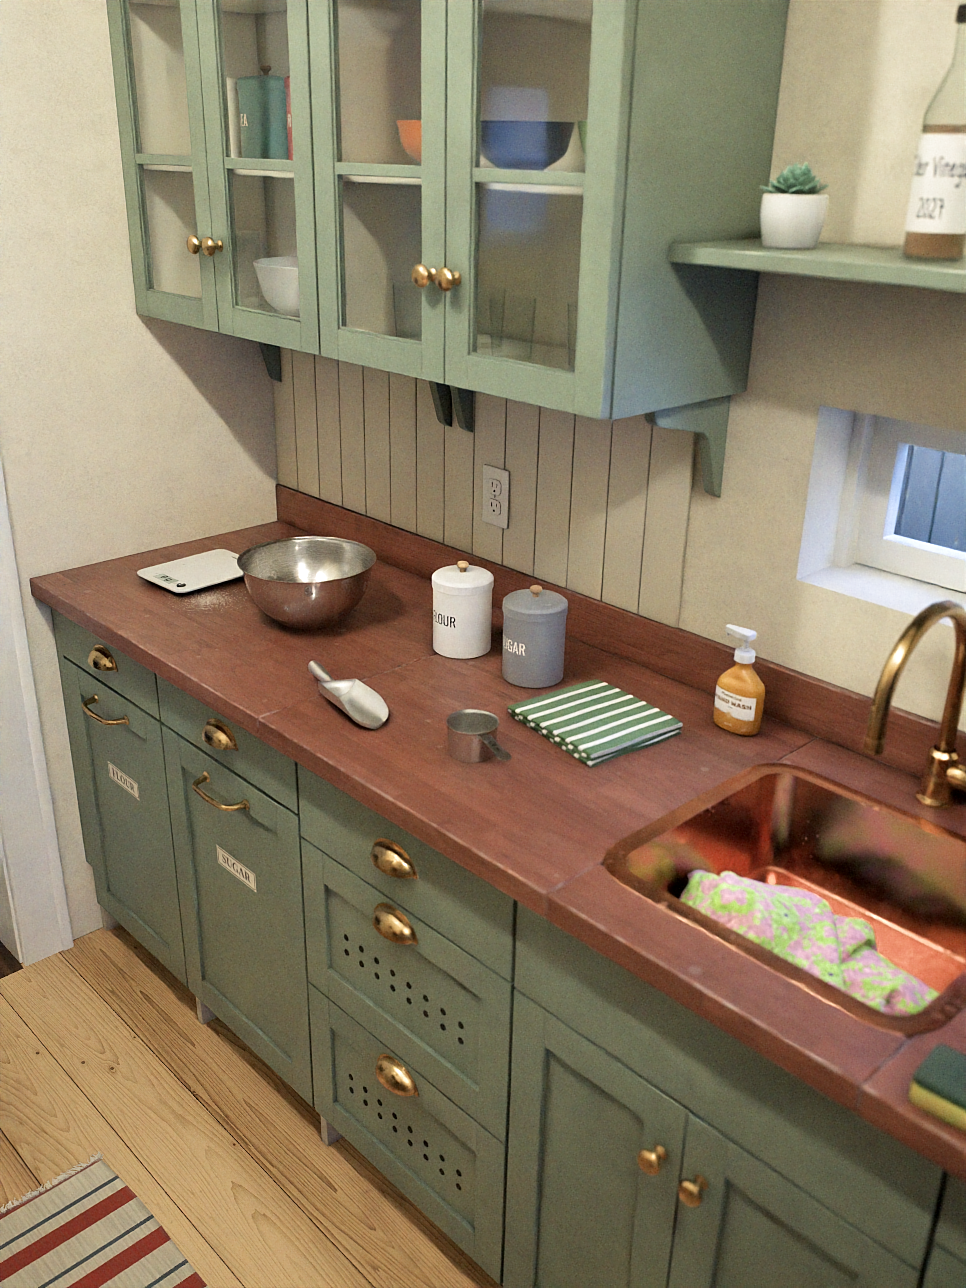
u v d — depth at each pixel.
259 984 2.219
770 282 1.697
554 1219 1.692
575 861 1.500
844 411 1.746
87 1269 1.967
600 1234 1.617
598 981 1.461
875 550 1.837
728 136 1.561
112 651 2.289
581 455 2.040
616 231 1.472
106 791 2.531
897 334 1.579
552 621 1.925
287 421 2.675
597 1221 1.614
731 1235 1.417
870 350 1.613
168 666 2.043
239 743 1.999
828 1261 1.308
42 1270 1.964
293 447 2.685
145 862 2.476
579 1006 1.503
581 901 1.421
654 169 1.481
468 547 2.327
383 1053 1.918
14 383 2.278
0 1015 2.535
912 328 1.561
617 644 2.088
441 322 1.738
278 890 2.057
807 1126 1.266
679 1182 1.408
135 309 2.403
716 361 1.696
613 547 2.042
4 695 2.443
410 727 1.833
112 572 2.456
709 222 1.589
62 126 2.194
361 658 2.072
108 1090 2.342
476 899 1.608
